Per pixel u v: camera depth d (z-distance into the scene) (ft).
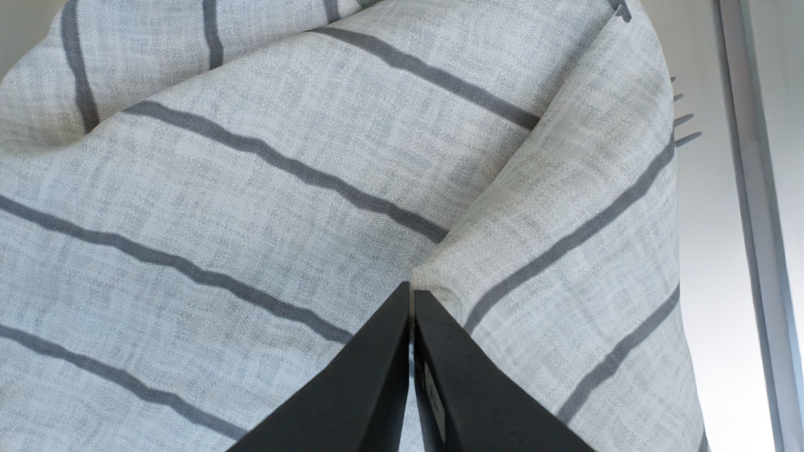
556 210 0.406
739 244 0.531
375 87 0.446
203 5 0.473
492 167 0.472
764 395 0.526
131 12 0.451
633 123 0.416
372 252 0.474
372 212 0.469
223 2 0.484
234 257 0.473
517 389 0.277
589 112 0.423
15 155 0.409
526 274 0.419
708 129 0.533
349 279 0.478
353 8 0.489
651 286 0.457
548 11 0.439
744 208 0.573
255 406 0.484
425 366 0.319
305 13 0.489
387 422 0.305
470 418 0.255
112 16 0.450
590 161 0.412
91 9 0.444
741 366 0.526
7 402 0.476
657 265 0.451
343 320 0.482
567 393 0.445
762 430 0.525
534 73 0.453
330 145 0.459
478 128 0.462
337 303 0.481
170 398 0.485
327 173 0.465
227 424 0.485
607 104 0.420
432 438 0.321
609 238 0.422
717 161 0.533
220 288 0.474
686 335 0.525
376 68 0.443
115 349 0.480
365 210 0.470
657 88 0.426
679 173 0.531
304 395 0.272
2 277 0.449
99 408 0.487
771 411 0.566
